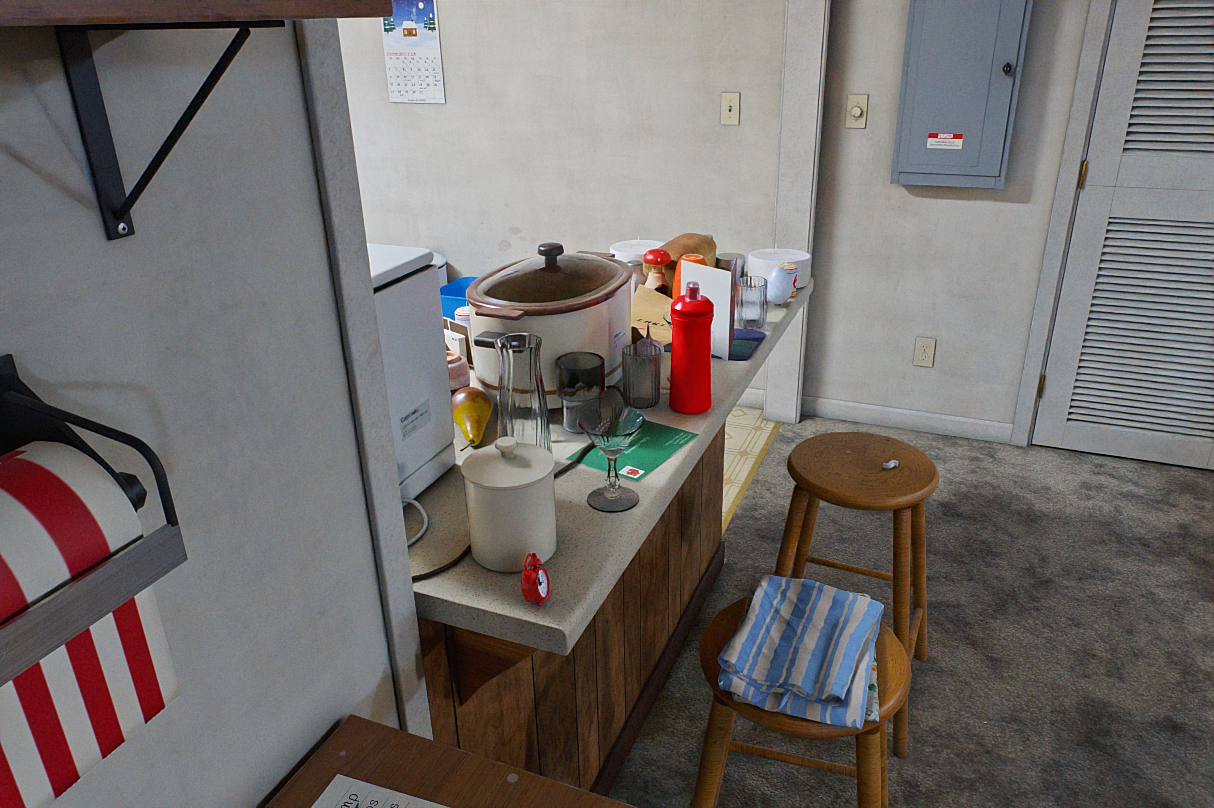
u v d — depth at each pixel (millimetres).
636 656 1966
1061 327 3106
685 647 2299
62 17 347
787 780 1897
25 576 445
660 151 3424
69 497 475
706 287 1685
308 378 817
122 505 495
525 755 1452
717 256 2198
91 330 606
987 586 2516
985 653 2256
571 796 828
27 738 460
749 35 3137
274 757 846
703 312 1407
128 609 508
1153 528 2774
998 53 2777
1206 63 2684
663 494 1248
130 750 685
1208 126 2738
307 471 833
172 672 545
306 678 874
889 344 3365
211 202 686
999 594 2480
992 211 3049
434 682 1139
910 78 2900
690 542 2276
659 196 3495
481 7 3482
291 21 737
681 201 3468
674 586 2188
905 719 1922
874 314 3344
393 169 3927
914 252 3201
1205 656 2230
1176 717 2042
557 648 984
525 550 1056
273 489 794
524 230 3789
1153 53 2728
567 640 975
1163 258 2917
